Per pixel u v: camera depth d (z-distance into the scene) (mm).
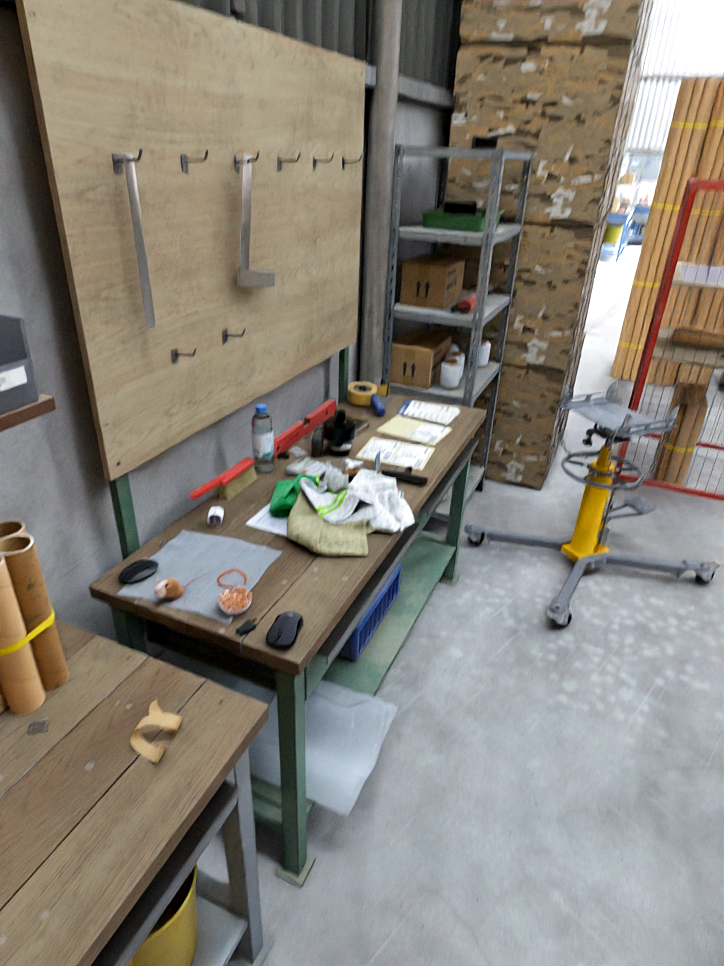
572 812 1782
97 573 1494
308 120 1726
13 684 1019
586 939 1493
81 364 1308
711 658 2357
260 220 1624
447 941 1479
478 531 2901
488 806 1790
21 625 997
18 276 1130
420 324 3361
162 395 1425
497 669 2269
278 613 1305
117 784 945
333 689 1913
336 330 2196
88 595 1483
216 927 1320
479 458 3567
